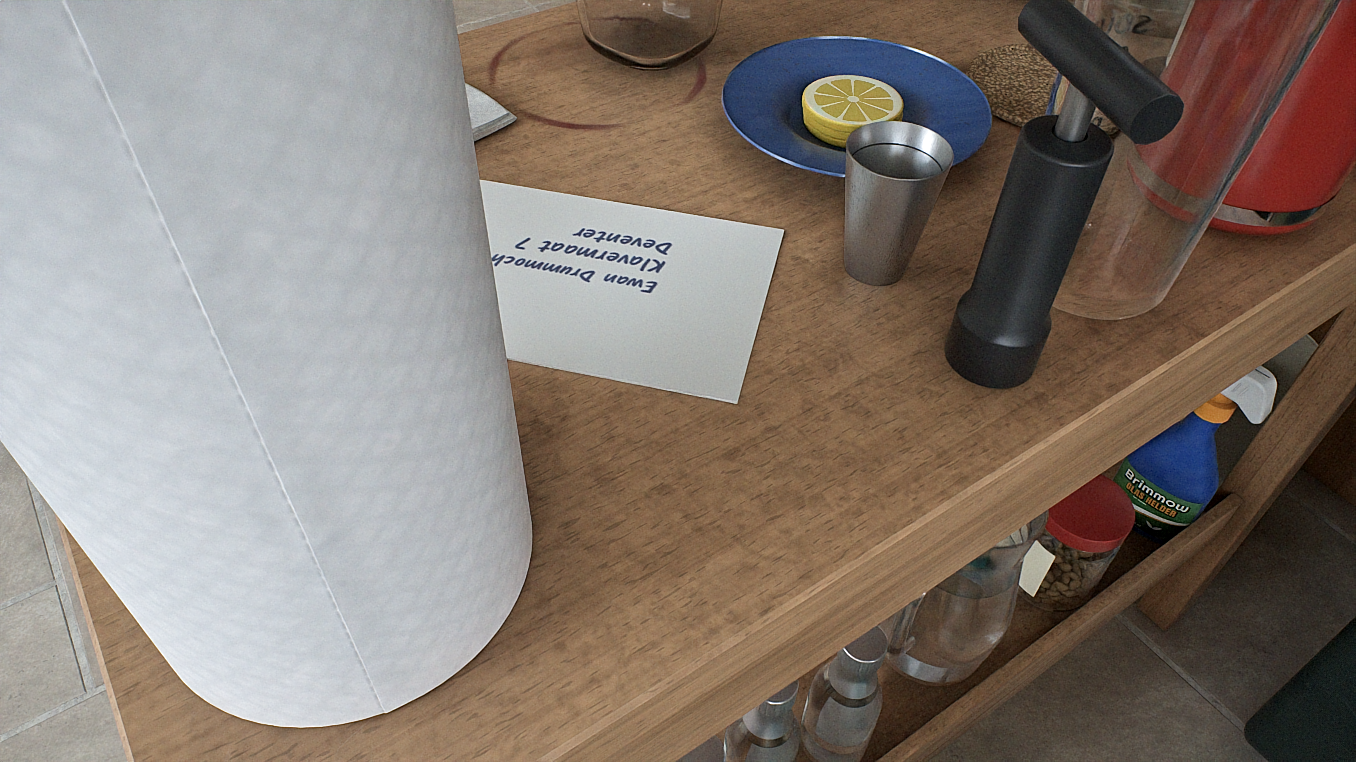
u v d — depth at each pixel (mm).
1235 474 930
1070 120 316
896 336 408
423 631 272
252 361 183
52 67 136
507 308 414
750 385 387
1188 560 1022
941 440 369
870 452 364
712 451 363
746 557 331
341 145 169
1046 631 881
